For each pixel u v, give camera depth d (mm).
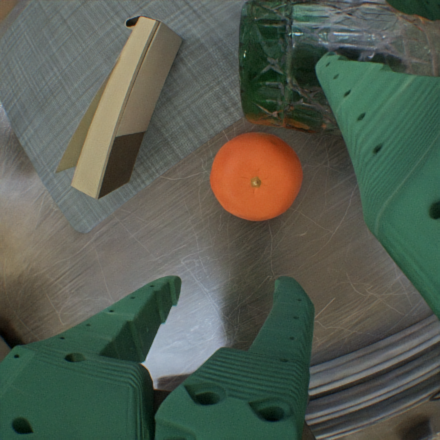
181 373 268
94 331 76
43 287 259
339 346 239
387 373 242
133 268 237
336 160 194
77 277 248
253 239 218
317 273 220
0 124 214
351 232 208
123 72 146
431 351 230
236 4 168
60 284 254
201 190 211
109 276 243
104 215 224
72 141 164
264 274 225
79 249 239
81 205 224
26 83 198
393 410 237
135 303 92
